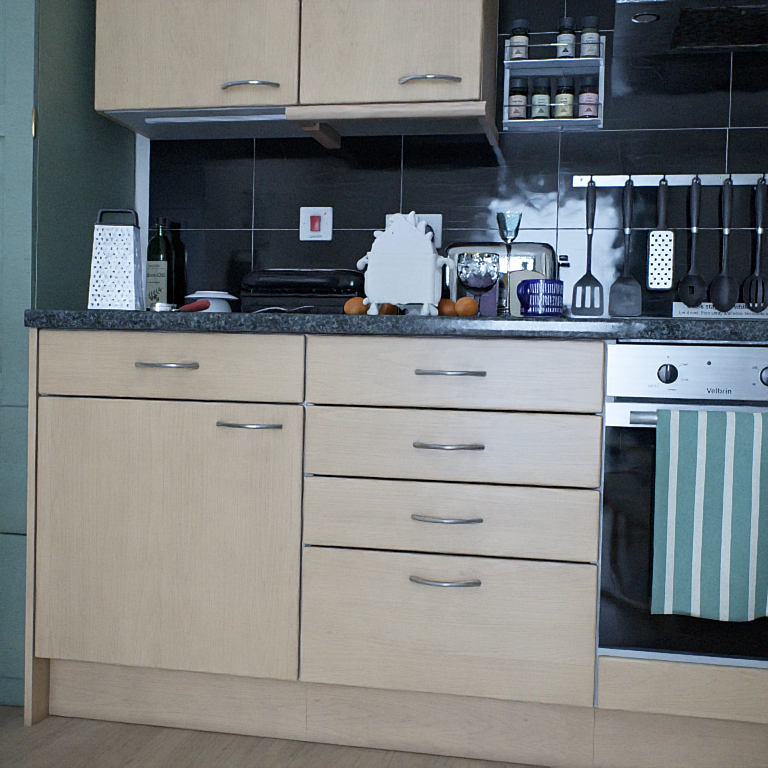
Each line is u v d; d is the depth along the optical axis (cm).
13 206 224.2
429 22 223.7
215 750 207.7
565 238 249.9
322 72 228.9
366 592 202.6
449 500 198.8
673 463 183.7
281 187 264.2
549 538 195.0
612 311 245.9
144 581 212.2
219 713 217.0
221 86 233.1
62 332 214.5
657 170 245.1
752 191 240.9
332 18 228.1
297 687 213.4
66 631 216.1
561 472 194.3
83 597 215.1
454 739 206.9
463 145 254.4
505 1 251.4
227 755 205.3
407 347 199.7
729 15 215.8
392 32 225.4
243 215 266.5
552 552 195.0
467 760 205.7
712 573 181.2
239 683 215.9
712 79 242.0
